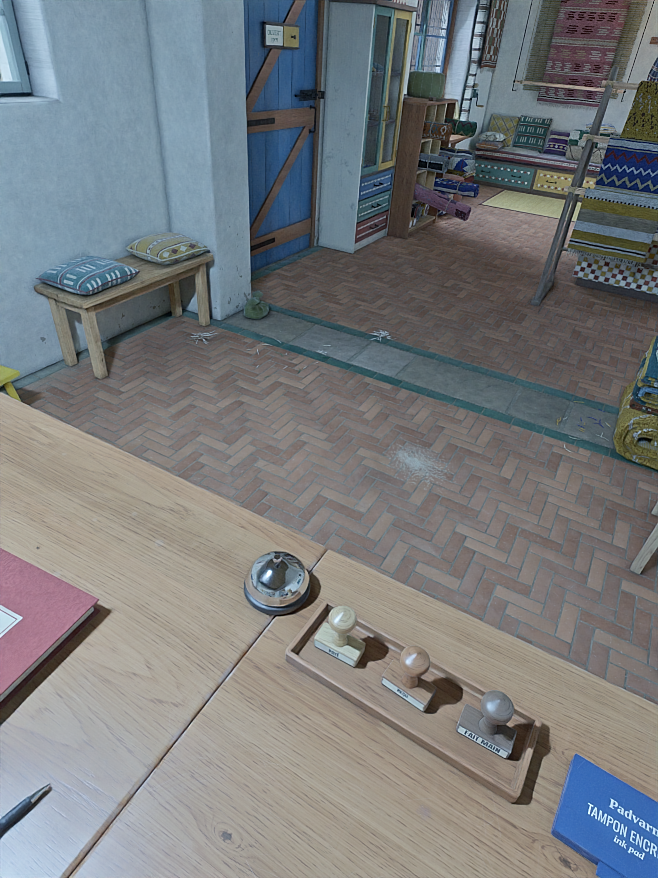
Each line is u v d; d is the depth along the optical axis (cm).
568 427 274.4
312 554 75.1
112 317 316.9
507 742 53.9
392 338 345.1
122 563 71.8
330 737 55.5
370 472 235.6
